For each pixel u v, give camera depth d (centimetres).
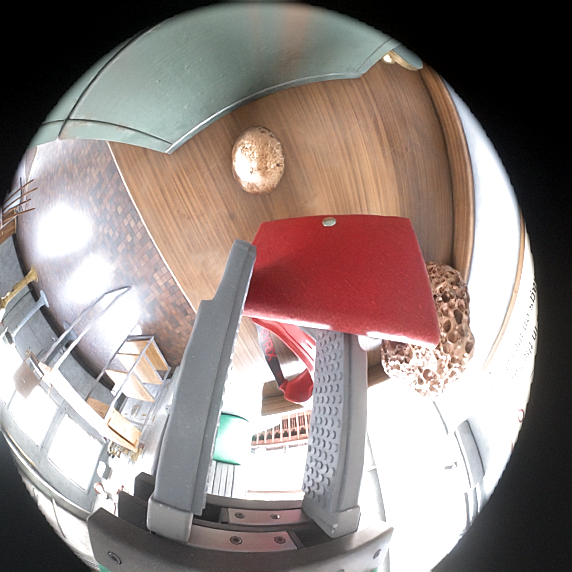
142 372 153.9
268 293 7.9
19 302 90.4
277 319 7.6
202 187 12.7
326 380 6.7
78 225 89.6
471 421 10.2
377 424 83.6
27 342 101.8
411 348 13.1
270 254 9.2
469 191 6.0
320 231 8.5
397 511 40.7
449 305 9.1
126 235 100.7
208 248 15.9
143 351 139.7
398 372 15.0
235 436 39.1
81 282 123.5
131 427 107.3
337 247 7.5
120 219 93.3
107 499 104.0
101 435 169.1
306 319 6.7
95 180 72.1
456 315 8.6
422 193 10.4
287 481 94.1
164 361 172.2
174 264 16.9
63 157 46.6
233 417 42.1
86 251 104.8
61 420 132.3
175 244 15.7
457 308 8.3
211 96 6.2
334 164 11.0
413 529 28.7
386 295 5.4
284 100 8.3
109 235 99.3
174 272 17.4
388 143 8.8
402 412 84.5
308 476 5.6
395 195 11.4
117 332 160.2
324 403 6.5
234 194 13.1
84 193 75.3
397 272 5.6
